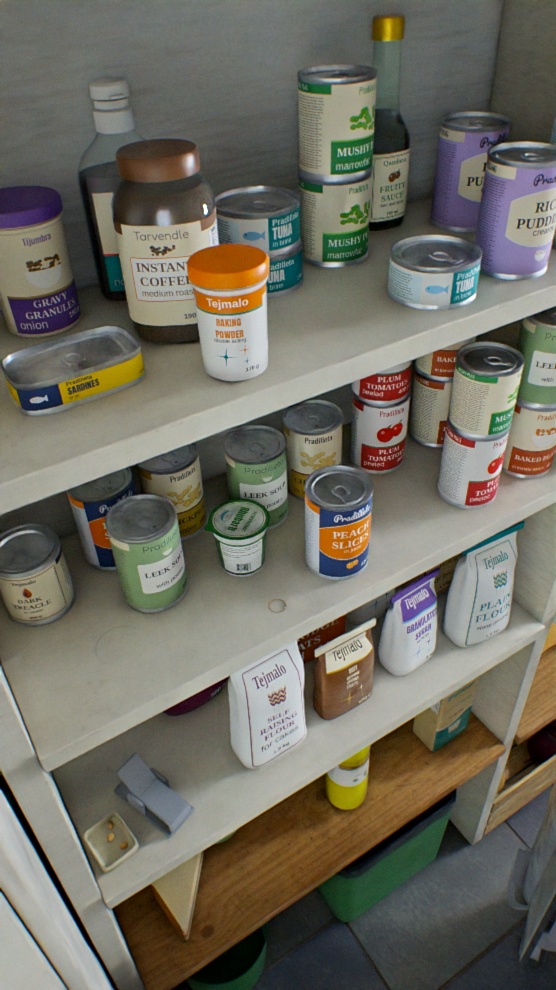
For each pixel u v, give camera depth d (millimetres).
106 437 512
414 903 1566
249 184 764
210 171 732
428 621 1037
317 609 771
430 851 1571
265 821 1277
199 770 973
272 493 839
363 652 977
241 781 958
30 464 490
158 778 943
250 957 1495
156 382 570
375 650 1118
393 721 1021
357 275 719
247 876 1205
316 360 588
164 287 580
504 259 687
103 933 907
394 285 662
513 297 666
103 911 877
